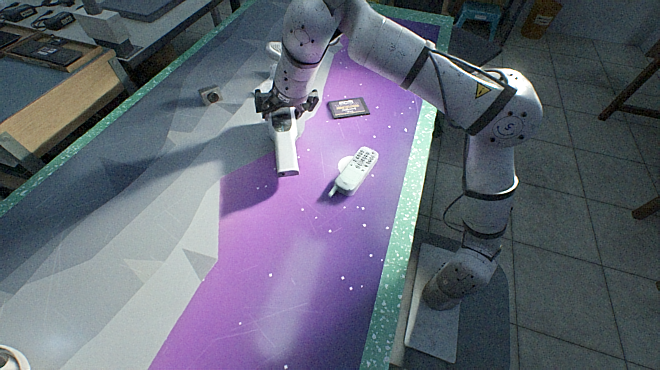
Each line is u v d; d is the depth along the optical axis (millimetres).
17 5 1111
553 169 1692
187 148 686
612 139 1859
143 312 471
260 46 967
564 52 2489
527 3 2598
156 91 810
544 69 2322
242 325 464
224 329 460
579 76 2277
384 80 873
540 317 1204
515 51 2475
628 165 1728
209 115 757
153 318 466
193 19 1122
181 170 647
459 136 1834
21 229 551
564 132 1885
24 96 722
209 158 670
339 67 907
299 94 552
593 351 1135
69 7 1116
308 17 373
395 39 390
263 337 455
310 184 634
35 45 825
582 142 1834
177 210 586
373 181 644
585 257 1369
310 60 452
